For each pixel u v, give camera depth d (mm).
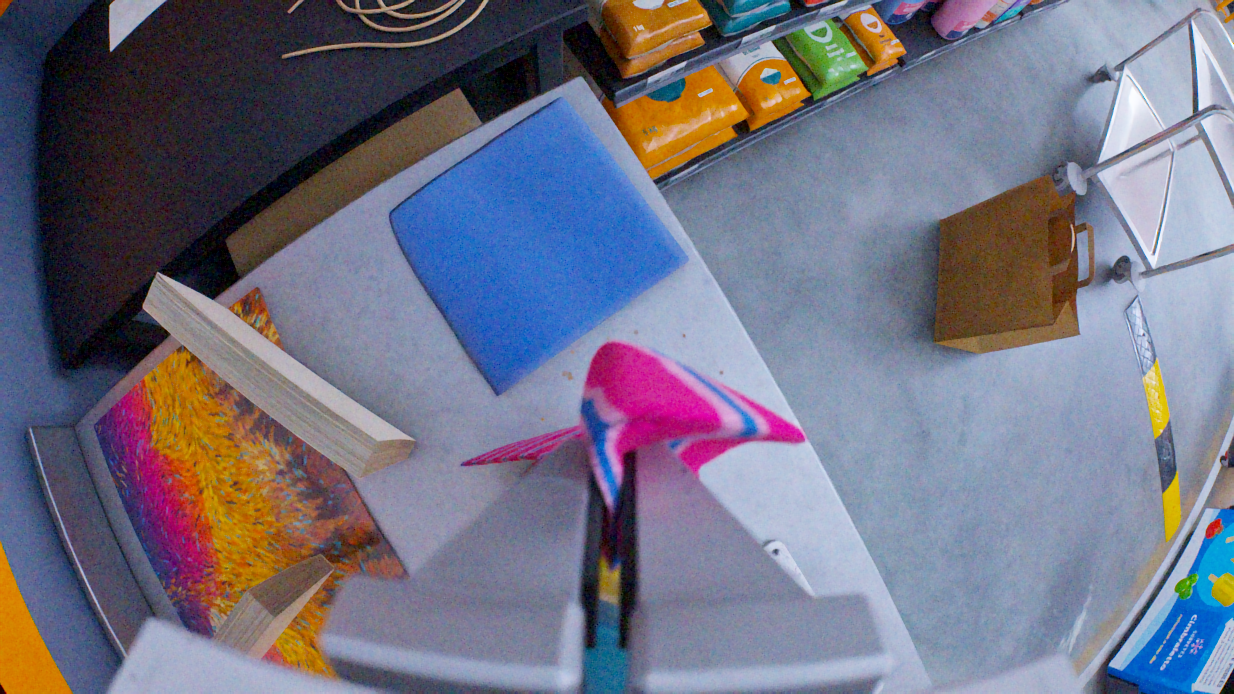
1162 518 1320
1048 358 1330
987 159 1379
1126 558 1291
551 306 378
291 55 399
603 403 90
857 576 388
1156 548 1307
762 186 1313
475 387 385
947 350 1305
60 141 376
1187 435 1366
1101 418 1329
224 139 391
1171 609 1077
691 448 105
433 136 741
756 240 1297
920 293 1315
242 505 359
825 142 1339
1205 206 1512
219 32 401
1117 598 1274
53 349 372
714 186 1304
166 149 386
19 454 266
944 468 1273
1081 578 1271
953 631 1229
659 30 695
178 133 388
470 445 381
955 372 1301
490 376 378
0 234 304
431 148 739
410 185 397
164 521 351
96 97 385
